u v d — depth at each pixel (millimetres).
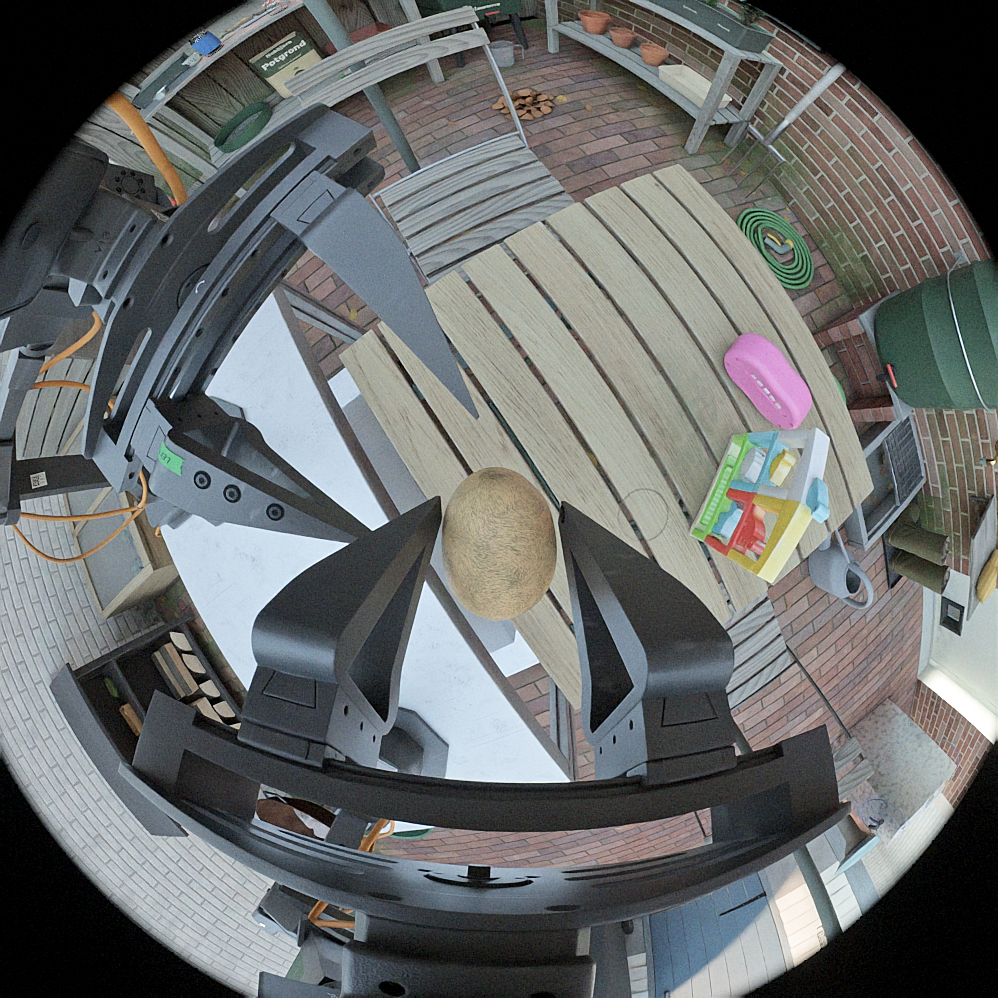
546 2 495
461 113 1008
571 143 989
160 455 84
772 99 474
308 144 71
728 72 401
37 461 186
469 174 614
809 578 1081
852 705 1097
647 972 796
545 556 116
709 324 415
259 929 609
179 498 91
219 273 80
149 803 622
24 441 724
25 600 627
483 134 1019
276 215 77
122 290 60
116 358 74
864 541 931
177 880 517
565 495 464
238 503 101
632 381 438
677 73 649
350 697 68
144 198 79
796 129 517
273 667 63
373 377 474
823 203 705
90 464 275
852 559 874
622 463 452
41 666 585
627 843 1322
